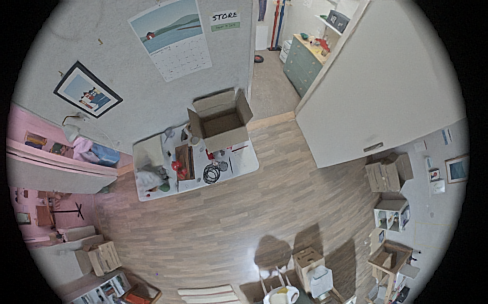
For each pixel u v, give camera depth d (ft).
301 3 3.837
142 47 1.280
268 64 7.552
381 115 1.936
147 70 1.715
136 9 0.707
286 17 5.415
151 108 2.665
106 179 5.092
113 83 1.534
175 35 1.339
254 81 7.136
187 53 1.736
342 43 2.187
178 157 3.431
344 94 2.926
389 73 1.297
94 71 1.087
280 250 4.816
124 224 5.121
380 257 3.554
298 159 5.901
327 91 3.571
